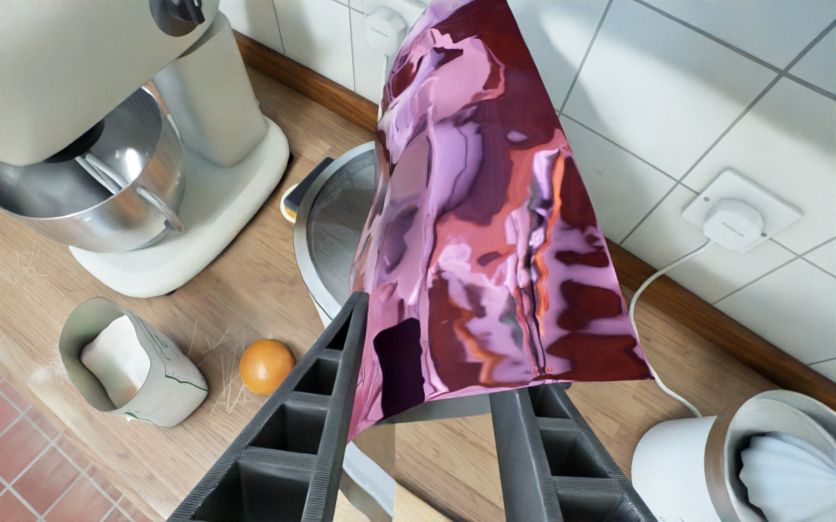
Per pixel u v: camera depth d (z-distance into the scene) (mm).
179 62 459
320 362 85
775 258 453
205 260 575
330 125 712
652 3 340
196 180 610
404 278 117
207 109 530
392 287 119
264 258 607
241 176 618
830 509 323
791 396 387
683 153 430
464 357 91
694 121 397
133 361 436
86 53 352
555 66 443
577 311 94
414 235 126
